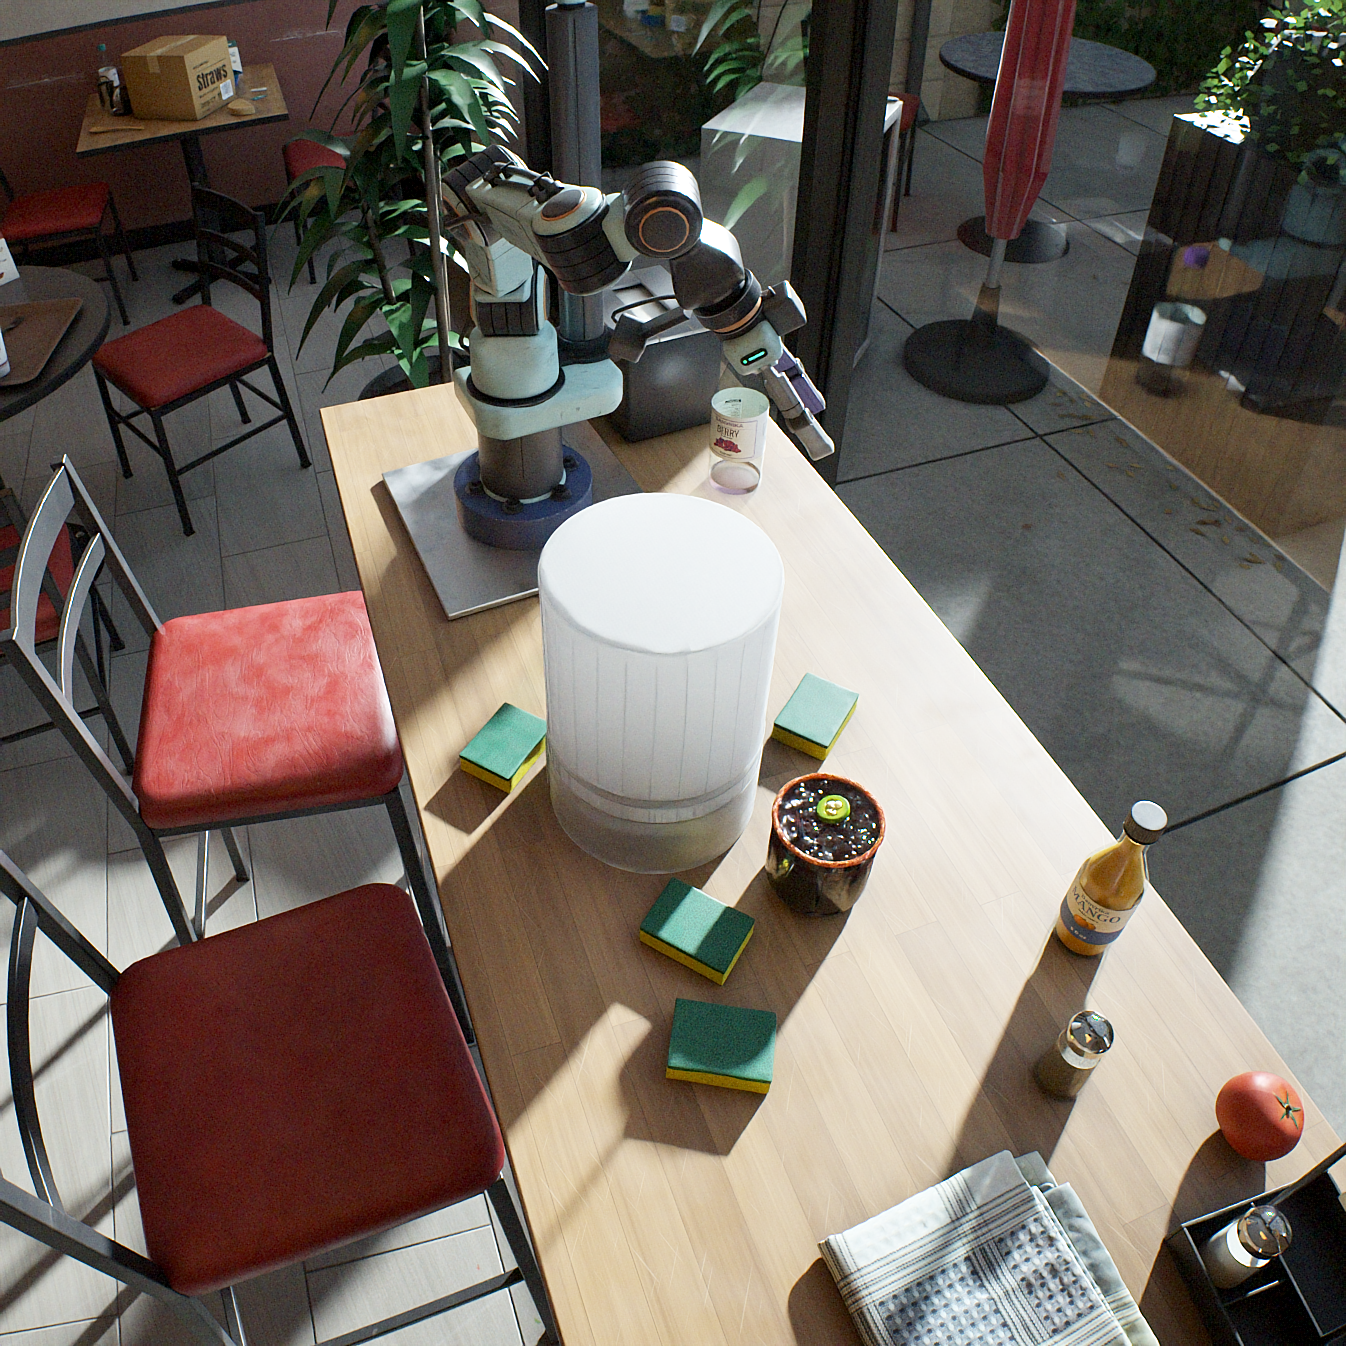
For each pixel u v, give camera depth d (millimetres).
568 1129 759
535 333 1151
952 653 1101
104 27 4111
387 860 2162
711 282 666
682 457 1409
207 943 1218
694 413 1440
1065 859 897
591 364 1236
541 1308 1321
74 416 3623
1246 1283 608
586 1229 701
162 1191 991
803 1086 768
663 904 878
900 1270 638
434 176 2273
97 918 2088
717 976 836
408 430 1506
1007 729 1016
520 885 930
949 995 812
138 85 3732
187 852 2205
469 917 908
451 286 4163
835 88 1469
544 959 872
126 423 3056
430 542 1294
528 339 1158
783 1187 711
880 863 915
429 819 992
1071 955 826
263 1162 1005
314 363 3772
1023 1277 627
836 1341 627
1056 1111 728
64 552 2300
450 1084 1067
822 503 1313
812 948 858
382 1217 973
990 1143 717
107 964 1177
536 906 912
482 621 1195
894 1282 632
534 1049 811
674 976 850
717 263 656
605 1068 794
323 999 1144
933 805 957
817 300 1683
